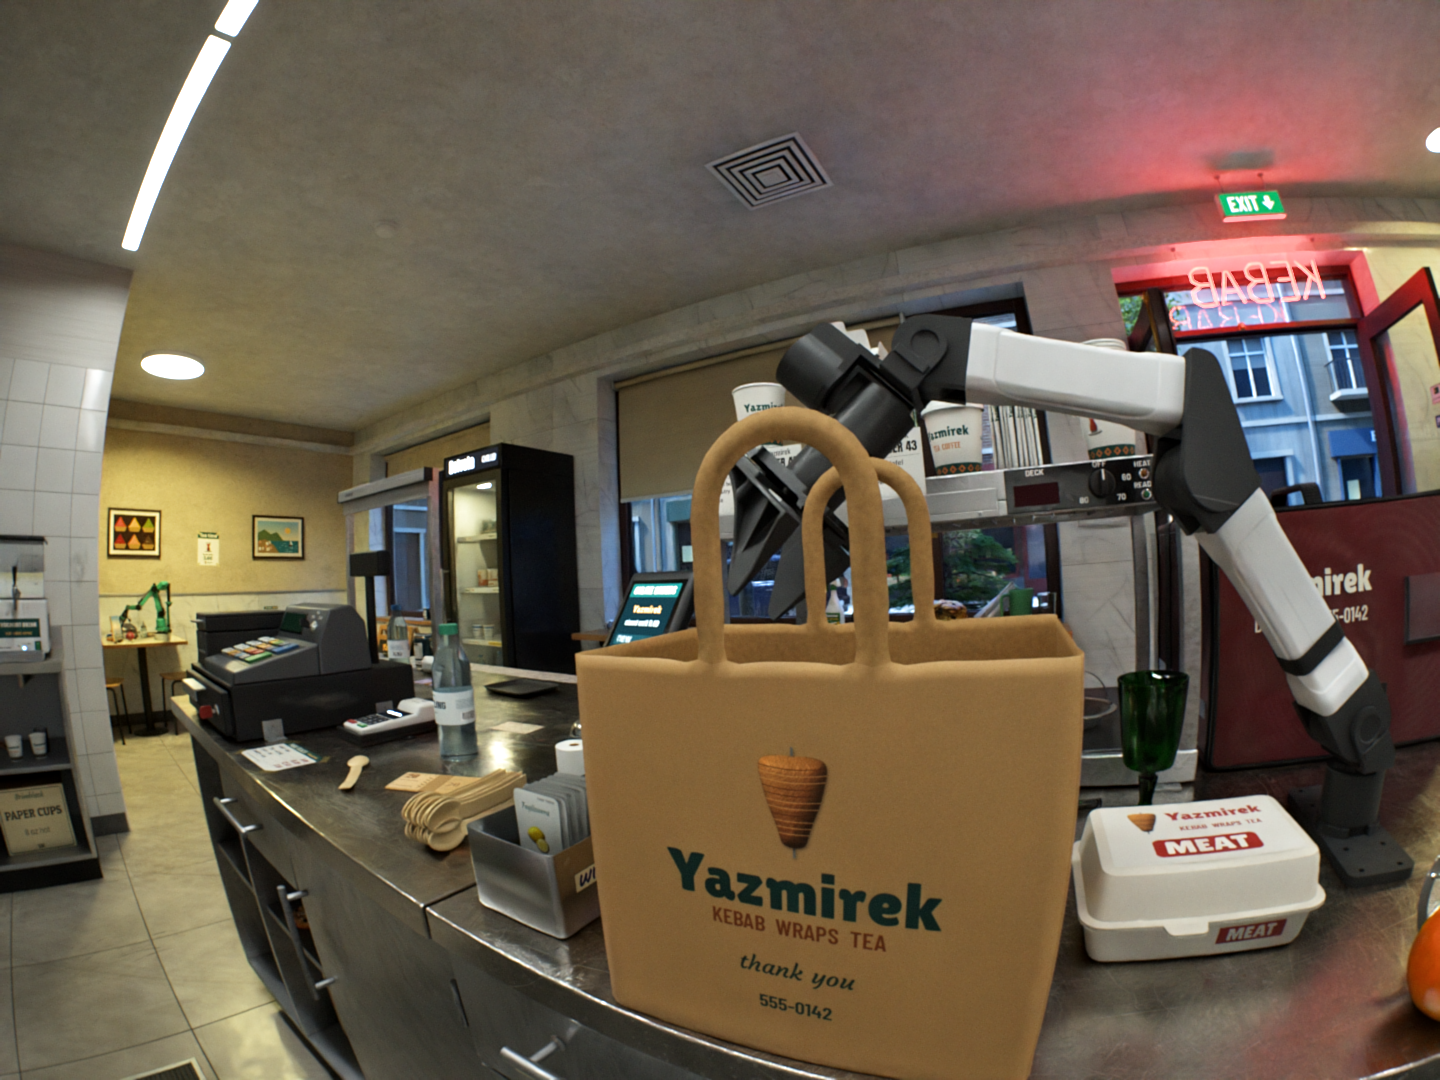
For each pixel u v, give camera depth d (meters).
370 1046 0.561
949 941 0.216
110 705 3.081
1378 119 0.974
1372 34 0.648
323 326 3.040
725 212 2.429
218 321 2.642
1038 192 2.148
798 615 1.078
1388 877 0.195
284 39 1.062
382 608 5.292
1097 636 2.258
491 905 0.412
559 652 3.534
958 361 0.433
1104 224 2.234
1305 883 0.204
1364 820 0.254
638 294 3.218
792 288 3.073
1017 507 0.610
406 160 1.790
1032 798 0.206
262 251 2.118
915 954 0.222
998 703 0.217
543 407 3.992
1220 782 0.468
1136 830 0.319
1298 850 0.218
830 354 0.490
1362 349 1.694
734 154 2.002
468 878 0.465
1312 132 1.239
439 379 4.291
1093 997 0.240
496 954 0.354
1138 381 0.377
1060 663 0.205
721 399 3.465
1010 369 0.421
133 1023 0.674
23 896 0.880
